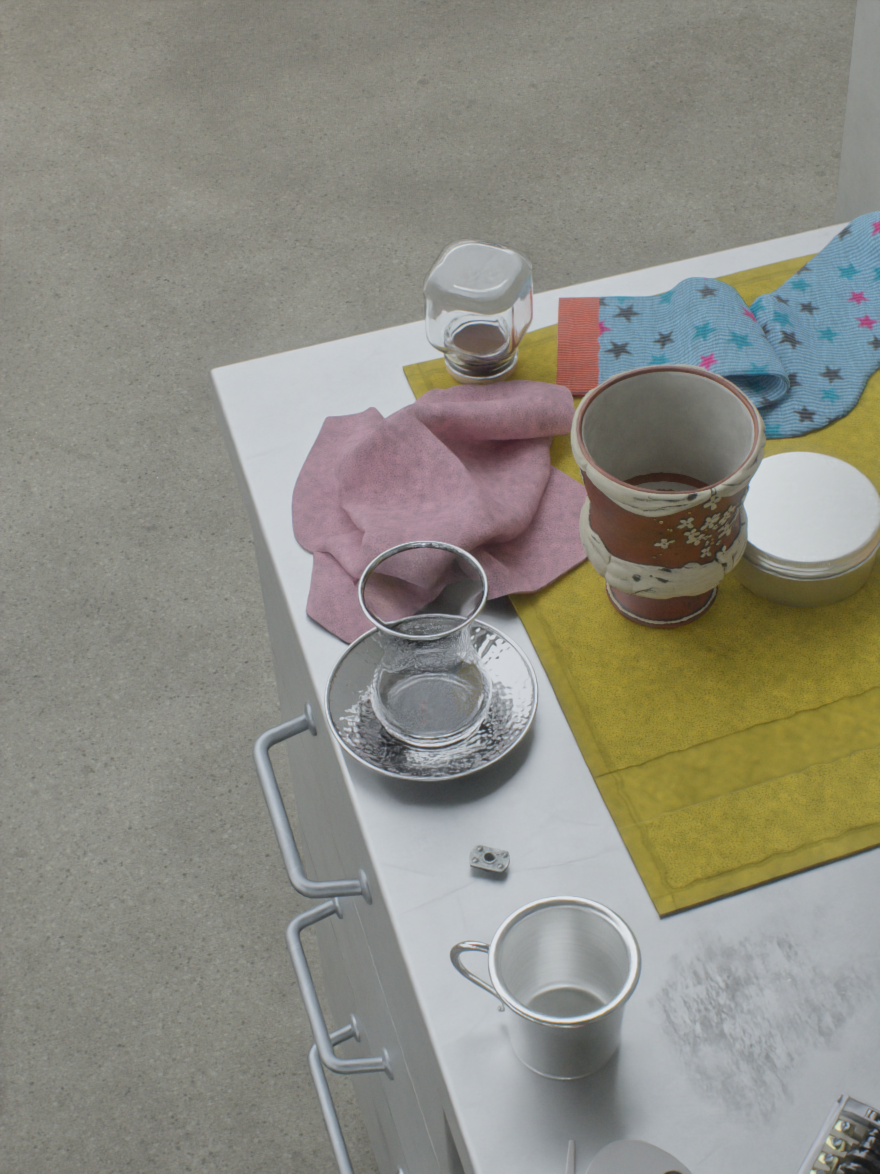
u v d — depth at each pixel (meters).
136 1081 2.008
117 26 3.076
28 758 2.252
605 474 1.110
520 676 1.173
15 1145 1.971
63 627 2.364
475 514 1.210
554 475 1.276
